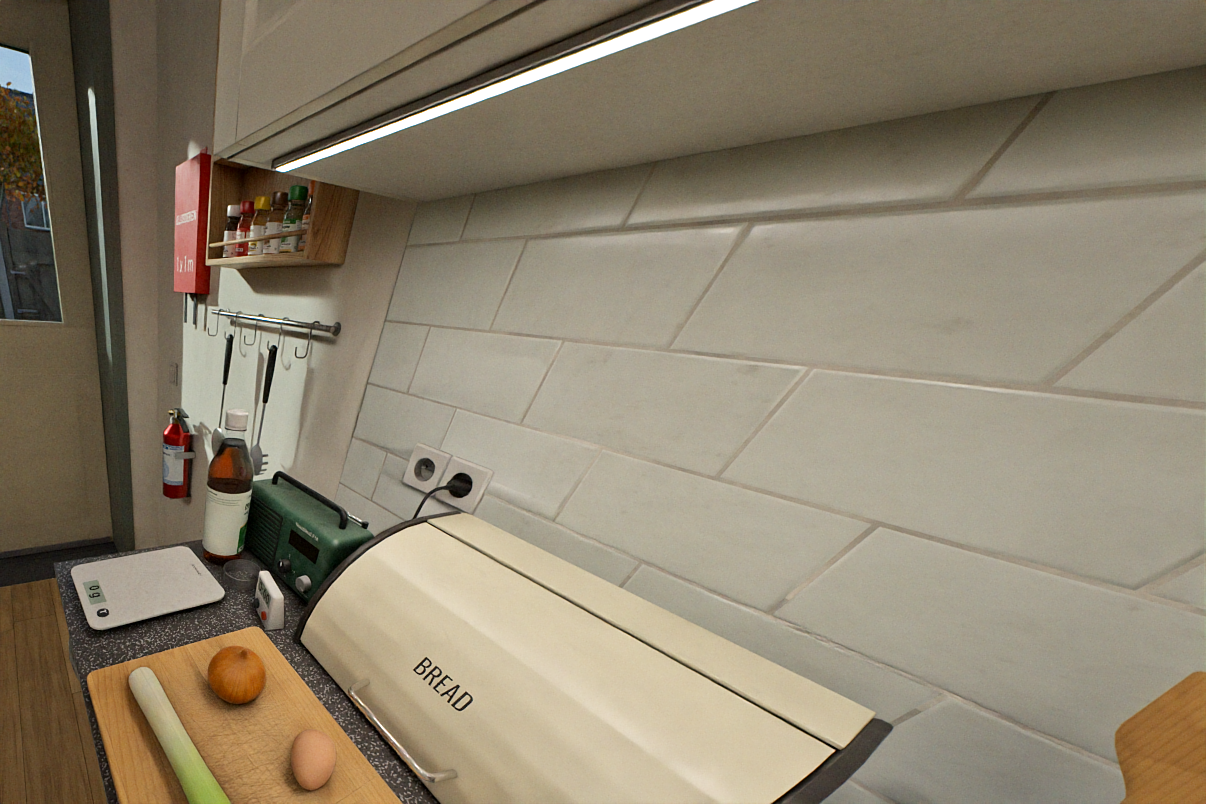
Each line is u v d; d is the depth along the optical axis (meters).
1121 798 0.262
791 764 0.269
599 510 0.477
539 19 0.219
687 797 0.276
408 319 0.652
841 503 0.333
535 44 0.239
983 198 0.266
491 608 0.407
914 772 0.326
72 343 1.832
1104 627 0.257
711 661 0.336
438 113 0.310
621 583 0.472
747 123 0.306
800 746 0.277
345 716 0.479
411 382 0.669
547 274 0.479
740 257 0.355
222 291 1.159
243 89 0.404
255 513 0.712
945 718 0.310
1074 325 0.249
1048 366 0.258
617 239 0.421
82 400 1.985
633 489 0.446
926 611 0.309
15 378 1.820
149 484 2.085
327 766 0.366
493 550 0.473
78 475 2.185
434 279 0.602
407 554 0.488
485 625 0.399
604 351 0.447
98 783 1.288
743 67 0.244
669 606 0.438
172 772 0.386
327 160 0.457
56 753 1.360
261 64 0.374
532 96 0.294
